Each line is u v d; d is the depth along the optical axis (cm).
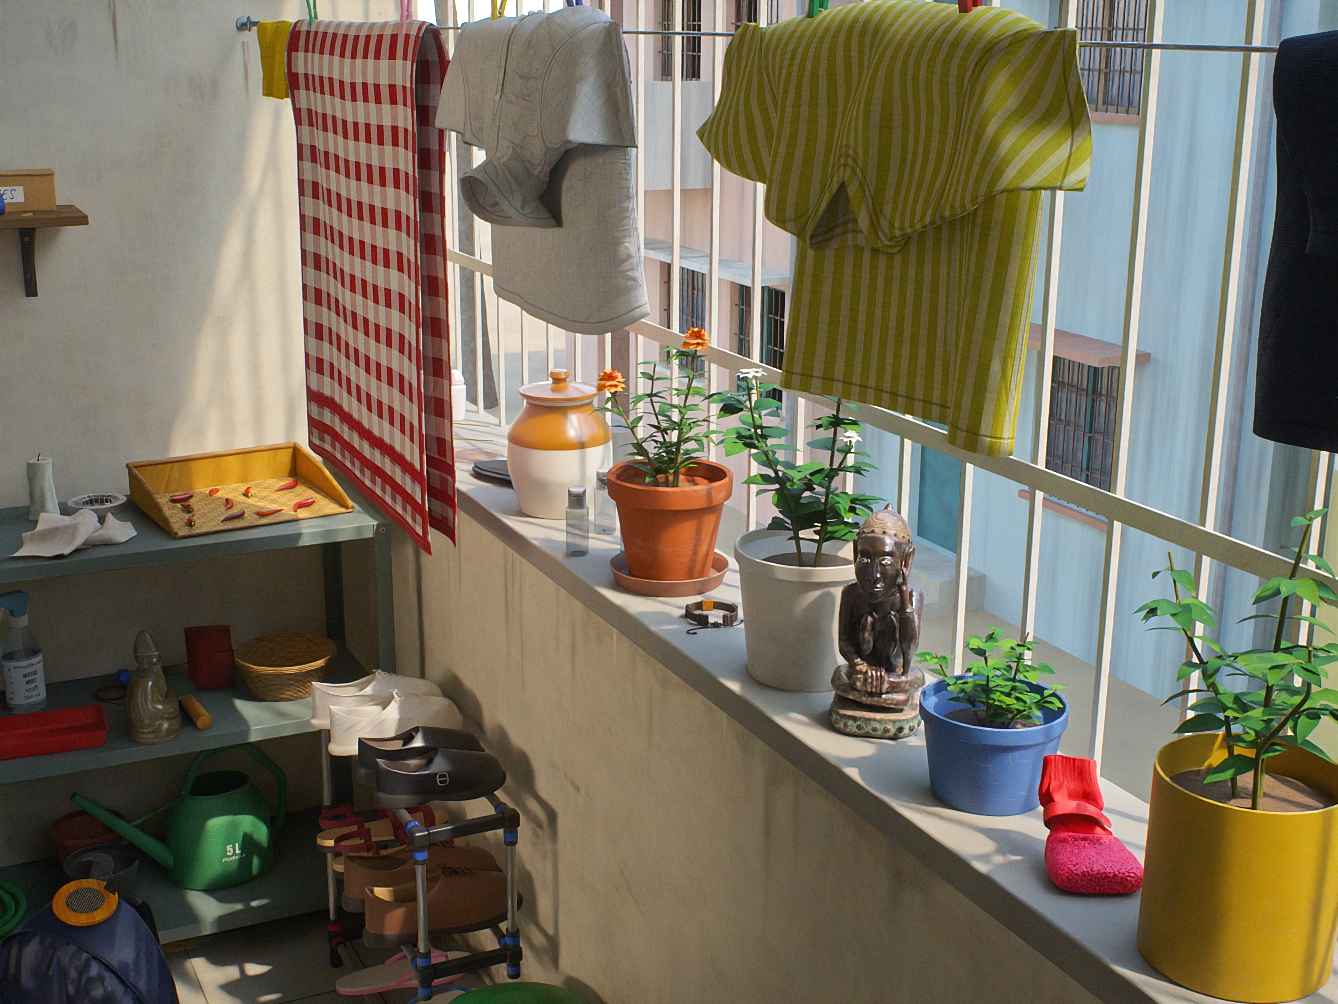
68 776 346.0
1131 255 161.8
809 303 140.6
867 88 126.3
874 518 183.6
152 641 310.5
